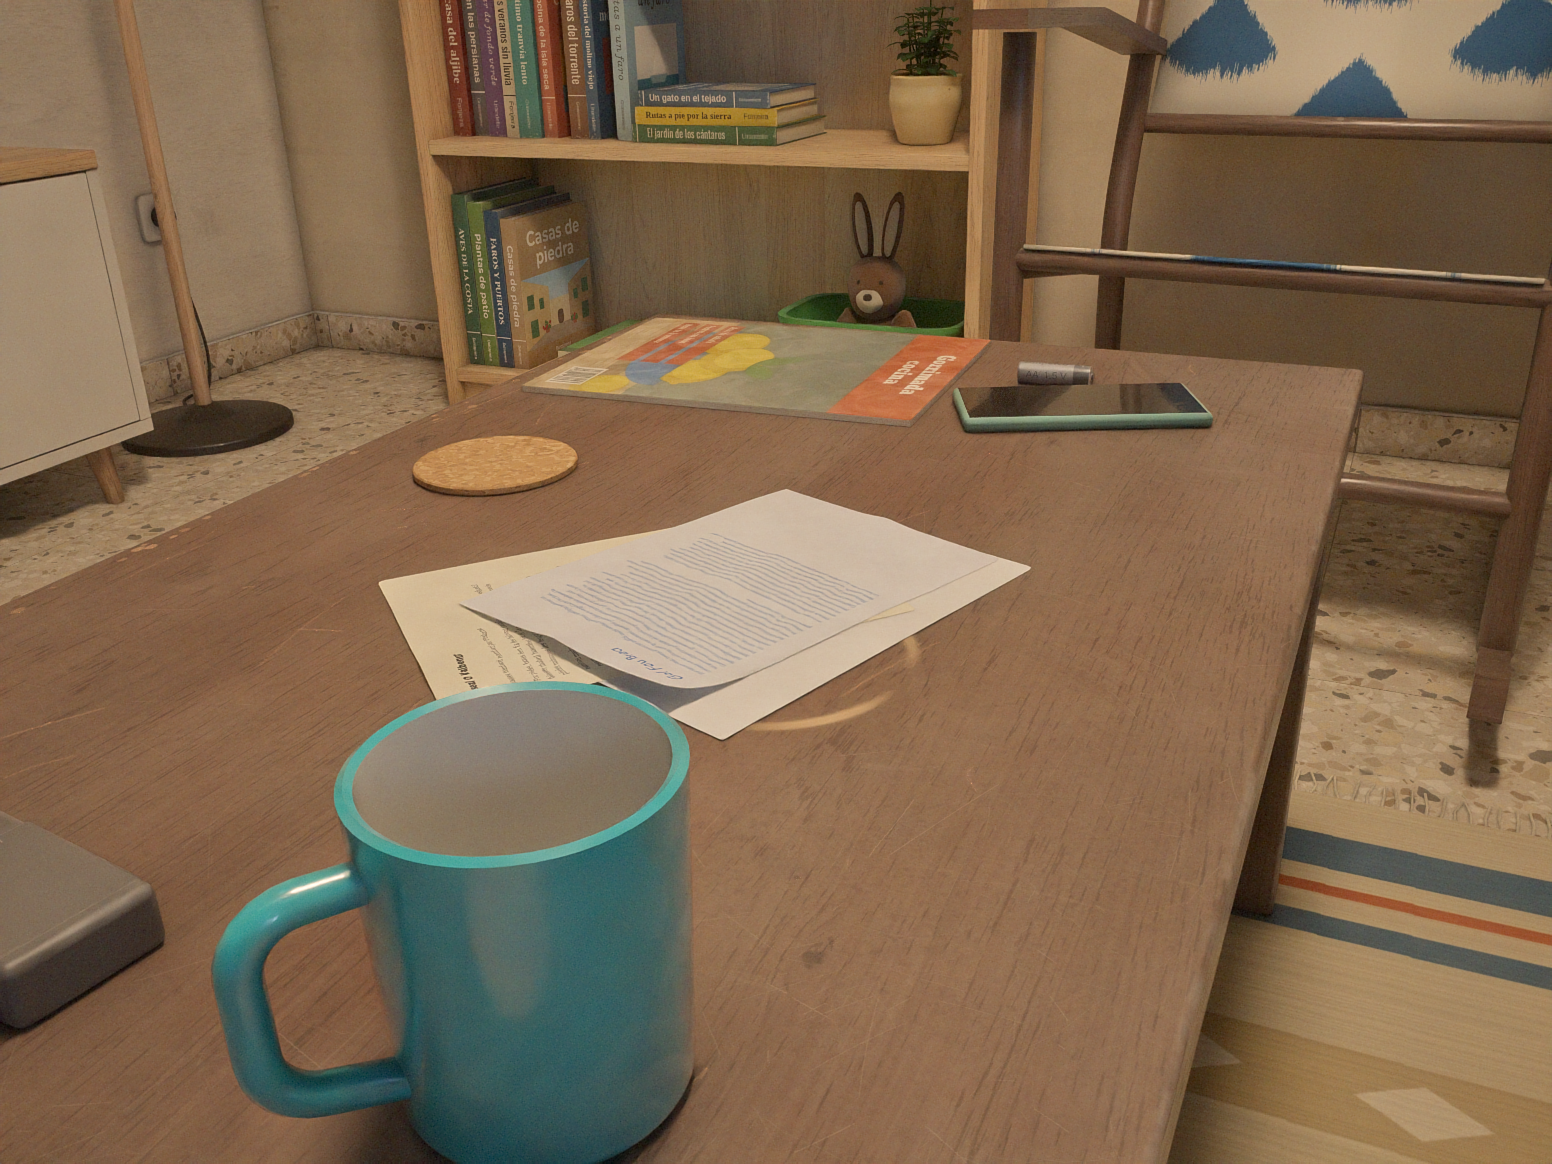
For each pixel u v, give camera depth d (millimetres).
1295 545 674
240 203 2688
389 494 776
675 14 2236
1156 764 494
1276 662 563
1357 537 1811
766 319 2441
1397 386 2068
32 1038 380
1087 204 2157
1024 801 475
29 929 389
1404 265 2002
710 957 404
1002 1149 336
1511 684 1438
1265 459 790
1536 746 1325
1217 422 855
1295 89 1693
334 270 2837
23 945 383
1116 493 746
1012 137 1400
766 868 443
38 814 484
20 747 527
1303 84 1689
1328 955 1047
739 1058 366
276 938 297
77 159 1868
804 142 2089
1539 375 1247
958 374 959
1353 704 1409
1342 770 1296
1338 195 2003
